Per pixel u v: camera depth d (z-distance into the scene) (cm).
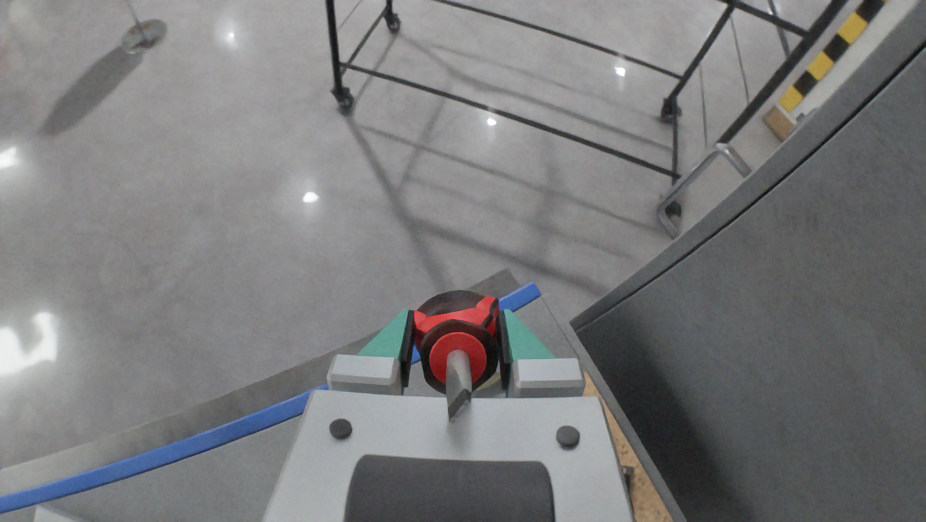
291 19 195.3
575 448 9.3
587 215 136.9
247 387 40.7
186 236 138.9
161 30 196.2
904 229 16.5
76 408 109.1
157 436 37.9
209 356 118.1
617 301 48.1
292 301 126.5
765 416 29.5
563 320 41.2
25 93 181.4
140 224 141.8
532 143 153.2
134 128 164.9
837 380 22.2
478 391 38.1
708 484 38.2
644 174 144.2
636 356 46.8
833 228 21.2
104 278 131.5
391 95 167.4
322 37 187.3
